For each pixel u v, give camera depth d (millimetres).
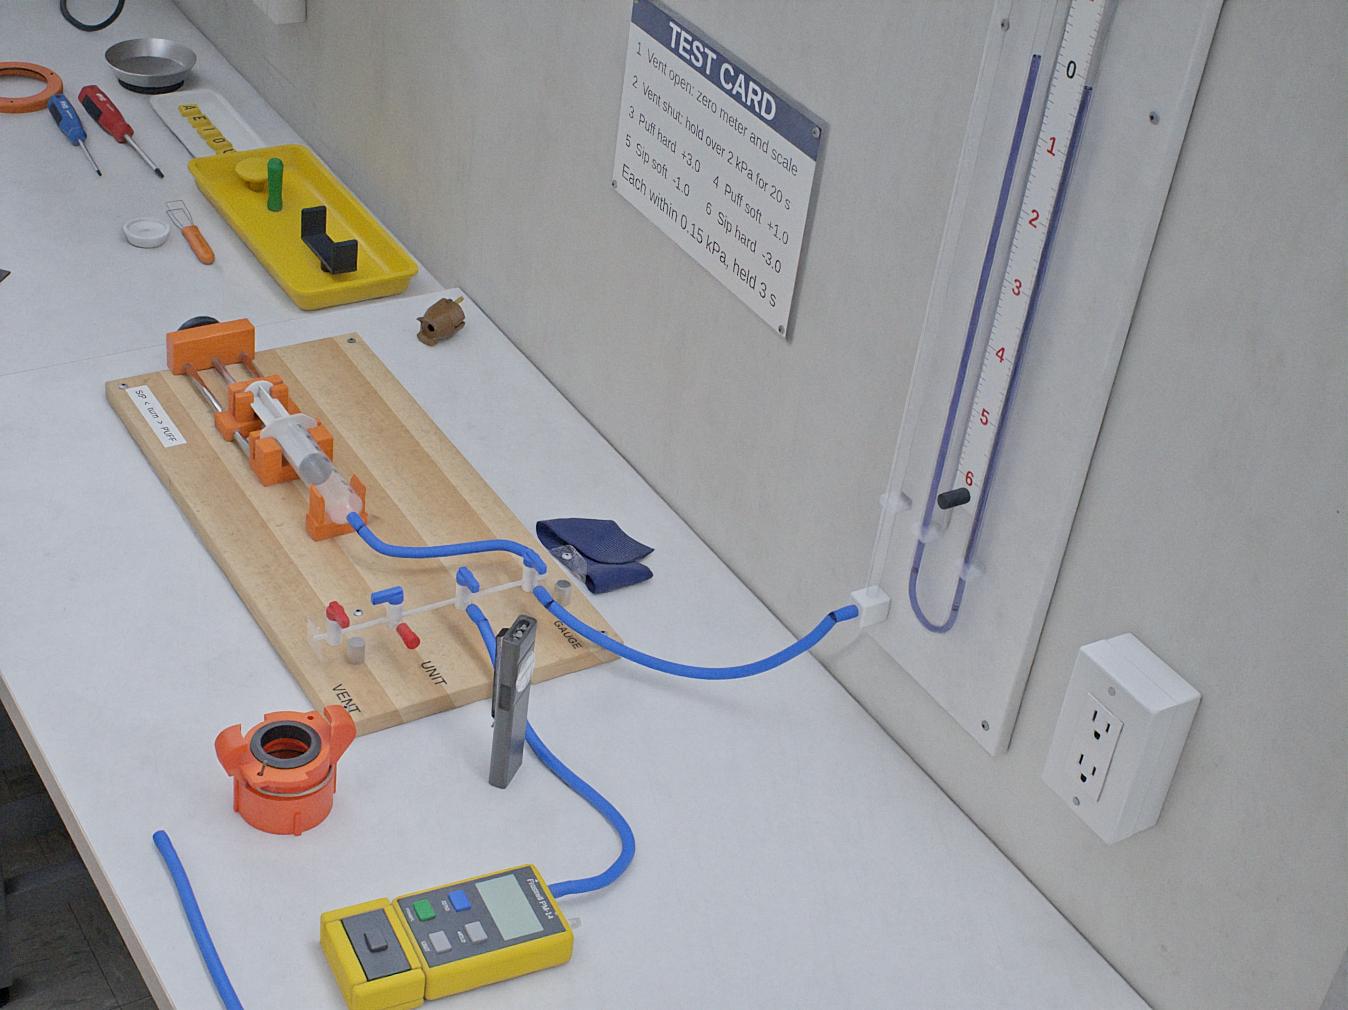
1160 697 1314
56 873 2218
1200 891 1366
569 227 1902
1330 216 1148
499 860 1476
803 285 1601
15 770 2560
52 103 2360
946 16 1387
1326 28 1122
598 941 1425
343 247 2104
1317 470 1198
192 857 1445
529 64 1898
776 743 1612
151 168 2304
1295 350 1192
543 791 1539
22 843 2463
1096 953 1468
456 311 2028
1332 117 1132
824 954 1438
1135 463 1327
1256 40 1165
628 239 1815
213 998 1347
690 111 1675
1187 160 1230
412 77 2117
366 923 1375
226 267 2147
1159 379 1292
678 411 1808
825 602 1675
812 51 1524
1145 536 1334
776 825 1537
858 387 1569
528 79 1906
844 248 1545
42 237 2154
